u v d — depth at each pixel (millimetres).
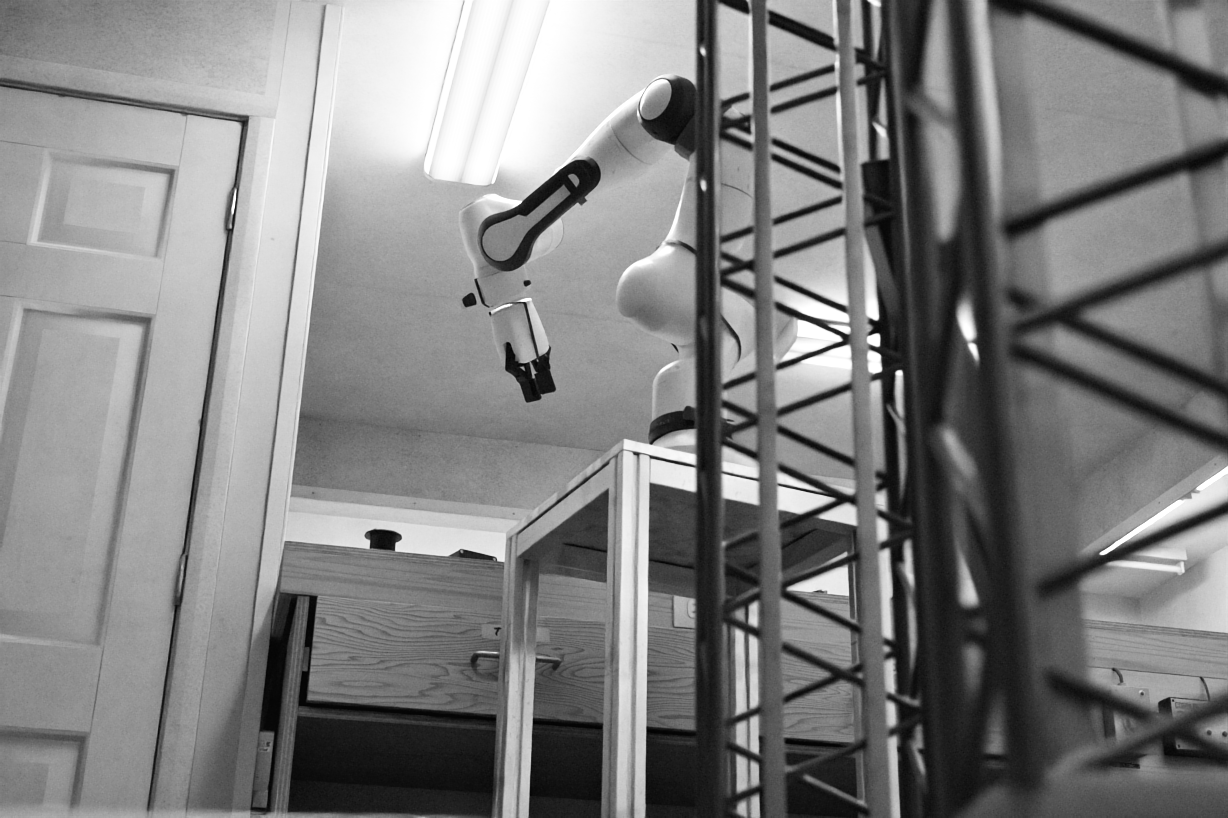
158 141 3176
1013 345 373
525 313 2954
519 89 3540
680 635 2733
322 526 5958
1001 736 337
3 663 2713
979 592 937
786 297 4476
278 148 3232
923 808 3090
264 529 2904
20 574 2782
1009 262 448
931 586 404
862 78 1039
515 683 2360
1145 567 6110
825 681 926
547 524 2353
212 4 3330
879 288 1036
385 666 2591
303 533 5930
